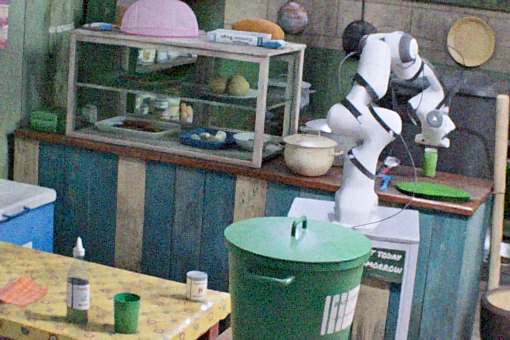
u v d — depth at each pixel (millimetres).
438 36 6025
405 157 4771
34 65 4734
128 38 4312
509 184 6019
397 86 4697
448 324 3964
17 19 4546
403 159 4777
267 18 6429
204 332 2993
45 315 2757
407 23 6085
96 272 3132
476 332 4921
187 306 2917
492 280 4251
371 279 4057
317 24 6303
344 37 6199
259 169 4191
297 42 6376
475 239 4090
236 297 2264
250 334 2245
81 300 2702
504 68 5904
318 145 4083
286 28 6330
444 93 3948
